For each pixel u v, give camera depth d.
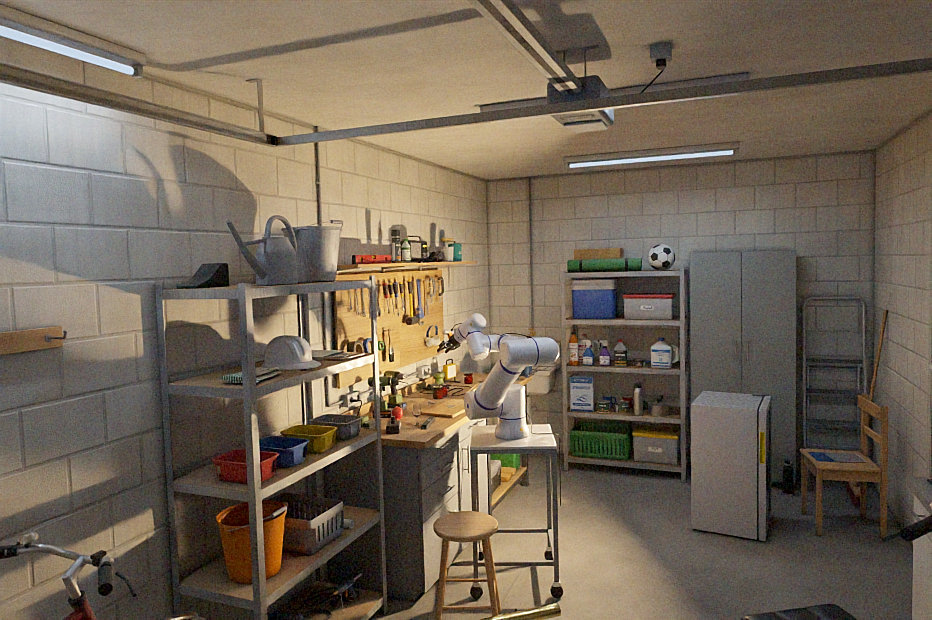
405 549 3.460
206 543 2.810
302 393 3.451
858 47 2.452
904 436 4.153
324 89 2.828
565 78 2.146
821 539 4.085
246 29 2.092
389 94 2.941
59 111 2.194
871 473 4.044
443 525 3.128
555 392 6.012
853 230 5.017
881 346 4.587
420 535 3.427
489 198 6.127
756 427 4.028
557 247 5.911
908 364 4.057
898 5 2.042
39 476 2.126
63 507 2.203
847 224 5.029
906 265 4.095
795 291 4.823
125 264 2.434
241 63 2.437
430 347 4.859
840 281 5.074
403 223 4.541
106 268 2.359
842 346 5.099
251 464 2.426
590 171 5.729
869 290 5.004
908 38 2.364
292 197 3.375
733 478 4.116
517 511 4.680
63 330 2.205
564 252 5.889
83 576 2.271
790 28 2.224
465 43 2.284
